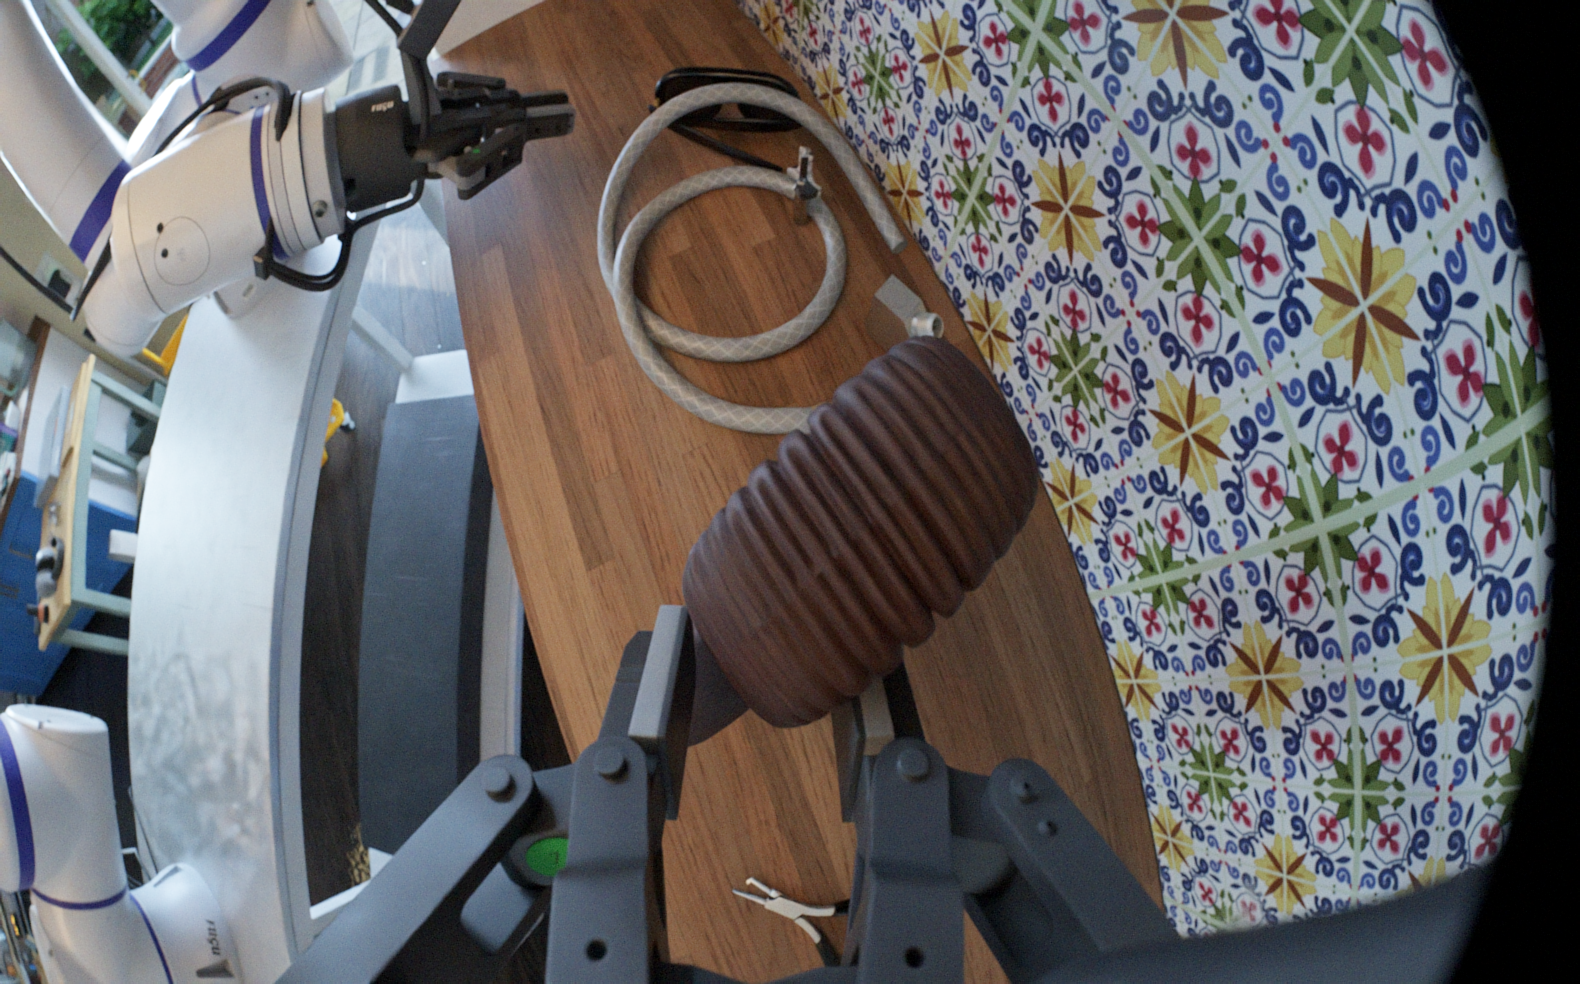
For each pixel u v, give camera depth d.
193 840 0.373
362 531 1.383
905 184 0.361
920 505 0.074
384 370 1.498
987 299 0.324
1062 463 0.303
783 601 0.081
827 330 0.372
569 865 0.063
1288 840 0.126
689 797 0.313
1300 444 0.116
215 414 0.494
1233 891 0.168
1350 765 0.088
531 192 0.431
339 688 1.287
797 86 0.434
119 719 1.347
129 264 0.160
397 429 1.075
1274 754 0.145
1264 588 0.150
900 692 0.093
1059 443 0.300
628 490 0.360
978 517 0.072
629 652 0.109
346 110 0.227
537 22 0.506
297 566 0.469
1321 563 0.112
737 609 0.088
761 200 0.403
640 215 0.383
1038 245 0.251
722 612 0.091
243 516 0.452
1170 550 0.218
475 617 1.029
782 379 0.367
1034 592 0.318
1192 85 0.108
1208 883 0.196
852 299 0.376
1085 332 0.241
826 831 0.301
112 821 0.243
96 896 0.175
